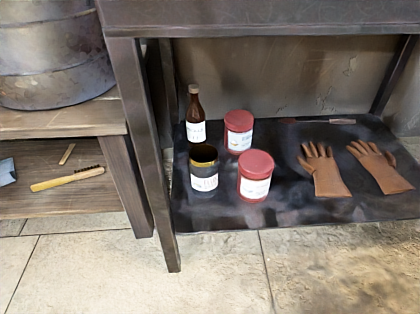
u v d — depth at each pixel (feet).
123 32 1.219
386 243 3.123
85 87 2.114
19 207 2.862
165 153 4.178
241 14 1.211
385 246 3.095
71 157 3.432
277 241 3.123
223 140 3.461
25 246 3.037
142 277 2.803
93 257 2.954
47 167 3.297
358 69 3.617
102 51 2.104
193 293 2.694
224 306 2.611
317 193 2.785
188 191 2.839
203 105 3.783
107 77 2.245
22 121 1.983
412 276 2.847
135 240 3.109
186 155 3.245
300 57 3.434
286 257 2.982
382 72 3.678
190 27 1.231
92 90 2.170
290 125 3.717
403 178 2.956
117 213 3.375
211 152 2.544
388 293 2.719
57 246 3.042
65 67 1.928
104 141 2.143
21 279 2.779
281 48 3.335
